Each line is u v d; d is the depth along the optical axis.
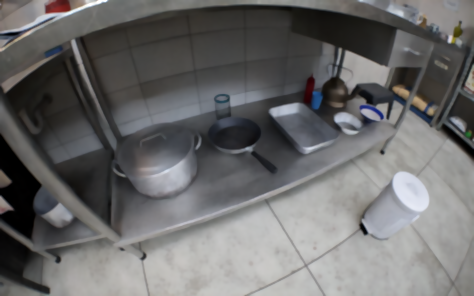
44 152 0.808
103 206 0.700
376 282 0.552
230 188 0.723
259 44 0.996
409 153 1.099
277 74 1.176
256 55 1.036
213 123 0.962
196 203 0.678
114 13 0.185
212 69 0.999
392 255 0.622
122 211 0.649
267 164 0.705
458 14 0.760
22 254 0.476
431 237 0.618
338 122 1.015
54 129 0.807
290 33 1.010
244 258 0.724
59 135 0.842
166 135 0.713
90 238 0.595
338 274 0.621
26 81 0.324
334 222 0.808
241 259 0.721
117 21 0.194
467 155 0.993
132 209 0.657
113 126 0.906
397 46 0.435
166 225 0.611
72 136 0.886
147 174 0.591
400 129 1.320
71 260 0.659
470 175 0.828
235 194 0.702
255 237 0.793
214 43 0.906
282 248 0.744
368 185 0.942
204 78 1.016
